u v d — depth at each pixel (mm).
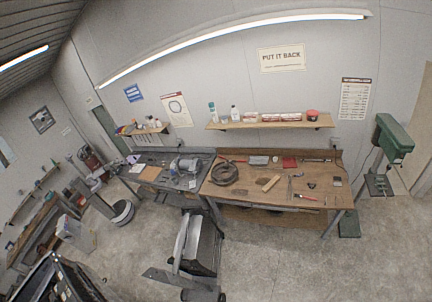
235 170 1699
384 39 648
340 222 1647
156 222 2561
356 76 964
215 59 1356
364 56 828
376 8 532
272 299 1271
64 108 3033
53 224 2639
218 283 1578
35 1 508
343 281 1120
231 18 698
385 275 896
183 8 1083
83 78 2141
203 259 1324
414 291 542
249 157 1894
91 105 2595
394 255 993
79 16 1289
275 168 1683
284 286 1349
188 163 1879
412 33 468
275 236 1881
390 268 916
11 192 1713
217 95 1617
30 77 1841
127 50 1545
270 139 1752
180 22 1186
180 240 1298
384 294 747
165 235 2313
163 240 2244
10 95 1601
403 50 598
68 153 1985
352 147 1390
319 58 1020
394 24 523
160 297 1516
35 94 2215
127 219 2628
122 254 2132
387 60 734
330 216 1810
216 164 1847
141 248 2185
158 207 2834
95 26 1380
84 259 2090
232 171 1693
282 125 1334
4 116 1547
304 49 1023
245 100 1546
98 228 2693
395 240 1112
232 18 696
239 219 2044
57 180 2915
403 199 1411
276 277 1463
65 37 1574
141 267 1911
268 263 1628
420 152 1197
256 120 1468
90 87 2238
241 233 2060
